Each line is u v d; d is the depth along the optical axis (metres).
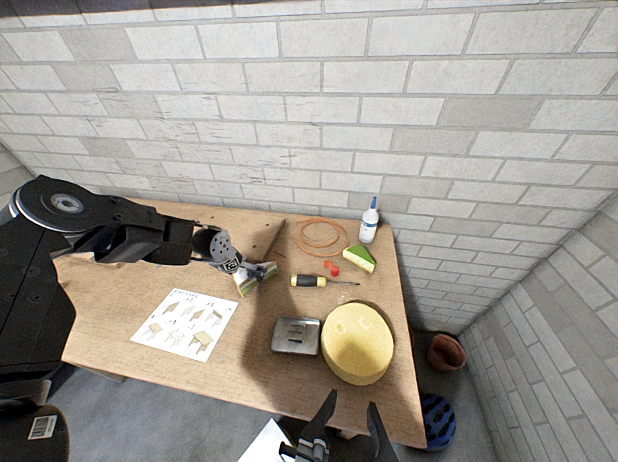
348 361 0.404
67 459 0.137
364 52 0.501
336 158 0.687
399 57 0.496
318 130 0.639
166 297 0.568
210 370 0.436
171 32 0.544
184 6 0.505
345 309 0.485
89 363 0.449
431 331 1.323
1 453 0.120
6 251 0.163
